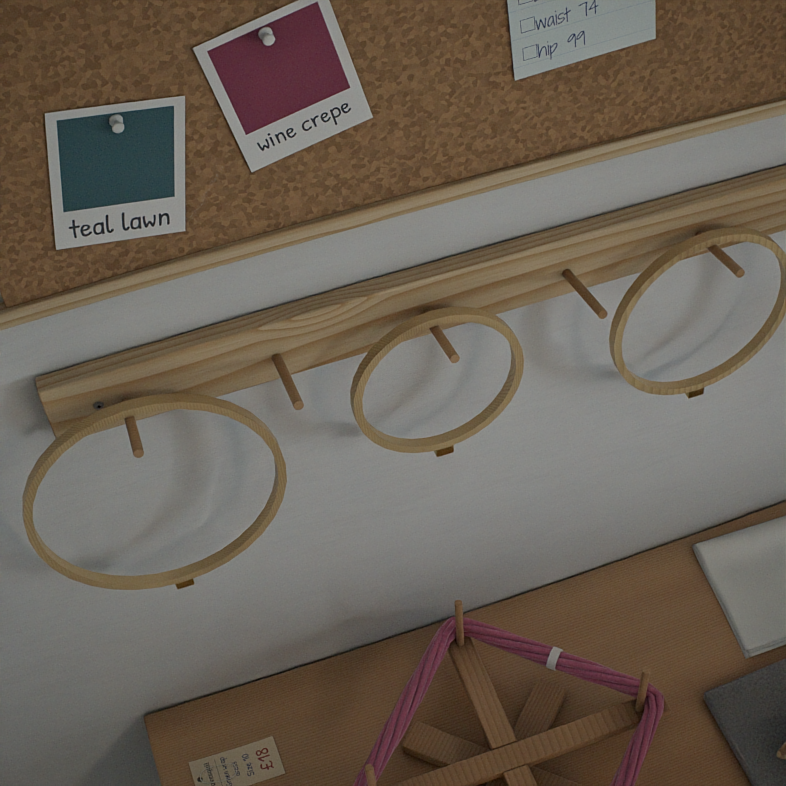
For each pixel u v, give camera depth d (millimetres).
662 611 1372
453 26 849
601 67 913
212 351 977
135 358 965
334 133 880
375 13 823
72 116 803
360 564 1271
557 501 1304
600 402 1211
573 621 1374
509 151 943
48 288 895
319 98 855
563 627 1370
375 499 1204
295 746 1301
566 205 1016
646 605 1379
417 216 975
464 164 938
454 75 879
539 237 1018
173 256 912
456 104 897
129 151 836
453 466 1207
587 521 1349
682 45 922
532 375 1150
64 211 852
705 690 1305
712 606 1370
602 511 1345
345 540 1235
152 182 860
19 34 751
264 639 1311
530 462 1242
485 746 1285
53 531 1093
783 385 1292
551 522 1327
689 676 1317
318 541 1222
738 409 1295
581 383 1181
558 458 1252
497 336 1099
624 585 1398
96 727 1332
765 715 1265
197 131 844
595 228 1021
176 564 1178
